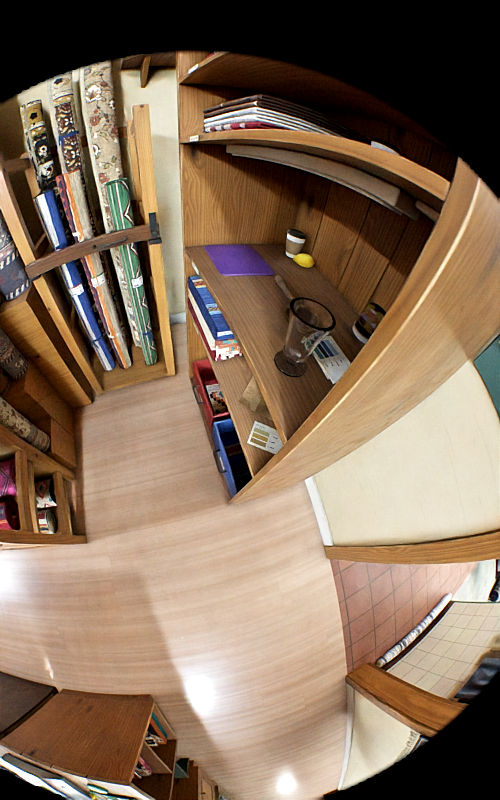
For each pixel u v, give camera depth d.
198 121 0.198
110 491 1.264
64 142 0.249
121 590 1.064
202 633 0.973
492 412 0.206
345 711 0.558
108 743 0.296
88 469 1.307
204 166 0.360
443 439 0.381
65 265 0.747
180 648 0.935
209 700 0.766
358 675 0.669
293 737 0.510
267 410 0.704
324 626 0.938
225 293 0.534
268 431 0.681
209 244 0.652
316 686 0.743
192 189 0.437
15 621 0.905
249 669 0.862
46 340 0.891
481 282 0.054
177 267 1.249
